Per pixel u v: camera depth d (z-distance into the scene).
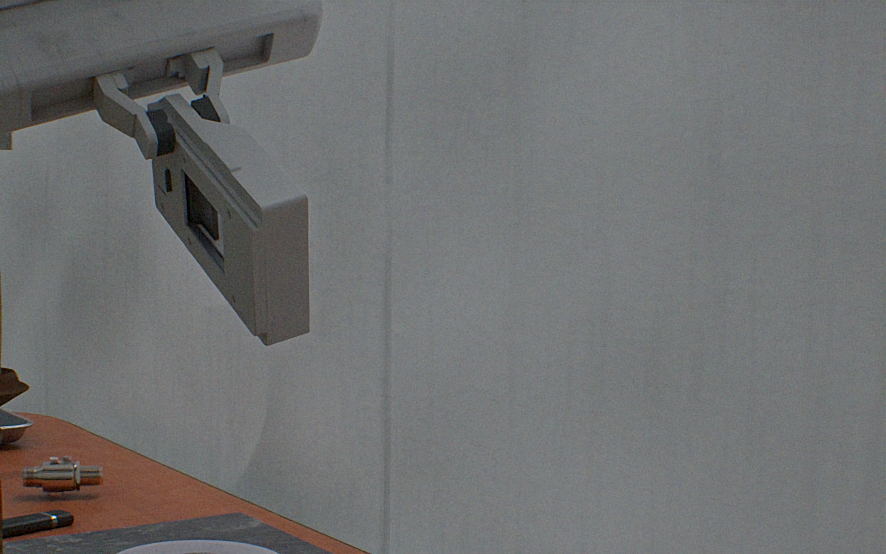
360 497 0.926
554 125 0.751
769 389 0.638
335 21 0.927
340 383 0.940
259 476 1.040
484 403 0.812
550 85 0.752
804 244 0.617
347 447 0.936
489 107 0.796
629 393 0.714
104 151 1.264
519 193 0.778
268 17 0.712
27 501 0.962
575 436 0.749
